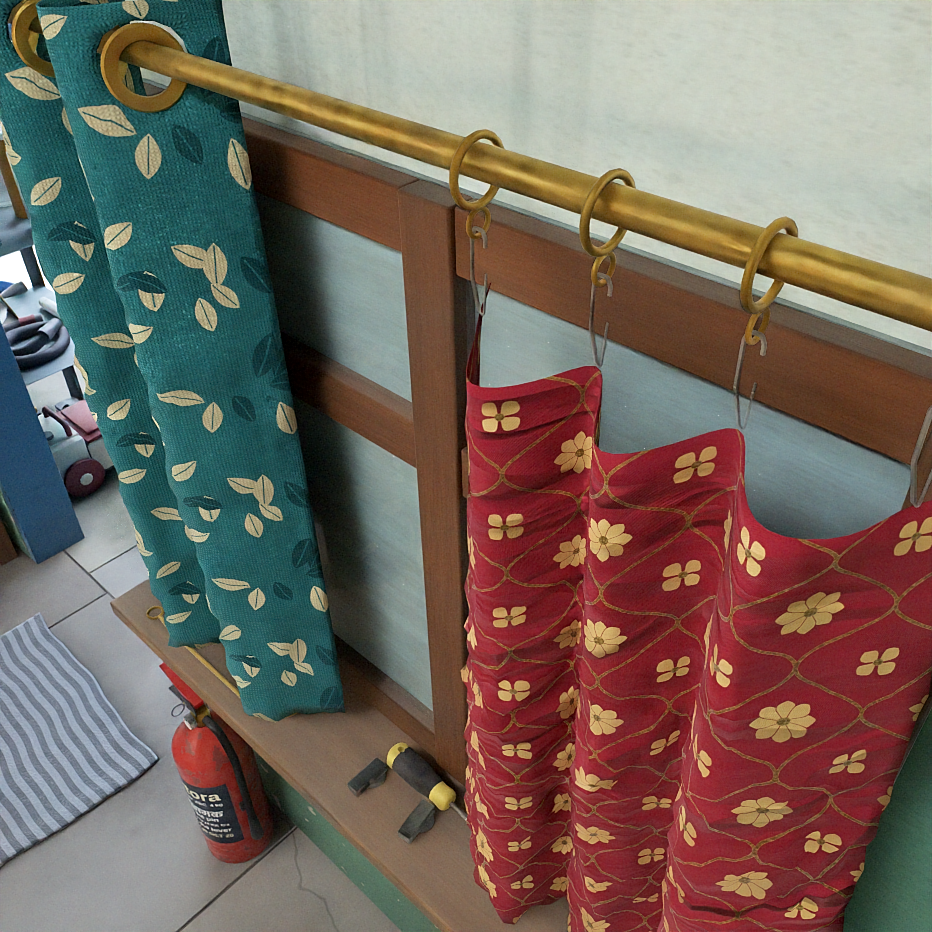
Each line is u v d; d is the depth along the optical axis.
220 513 0.911
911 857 0.682
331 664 1.068
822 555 0.397
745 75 0.486
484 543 0.562
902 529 0.405
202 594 1.149
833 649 0.455
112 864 1.859
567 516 0.563
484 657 0.651
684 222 0.400
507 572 0.579
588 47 0.544
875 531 0.396
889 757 0.511
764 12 0.464
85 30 0.635
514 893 0.910
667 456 0.445
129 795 1.980
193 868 1.849
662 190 0.556
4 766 2.035
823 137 0.473
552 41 0.559
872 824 0.554
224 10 0.770
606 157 0.573
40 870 1.852
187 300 0.768
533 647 0.640
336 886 1.814
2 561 2.536
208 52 0.673
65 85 0.654
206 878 1.832
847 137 0.465
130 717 2.139
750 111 0.494
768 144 0.495
